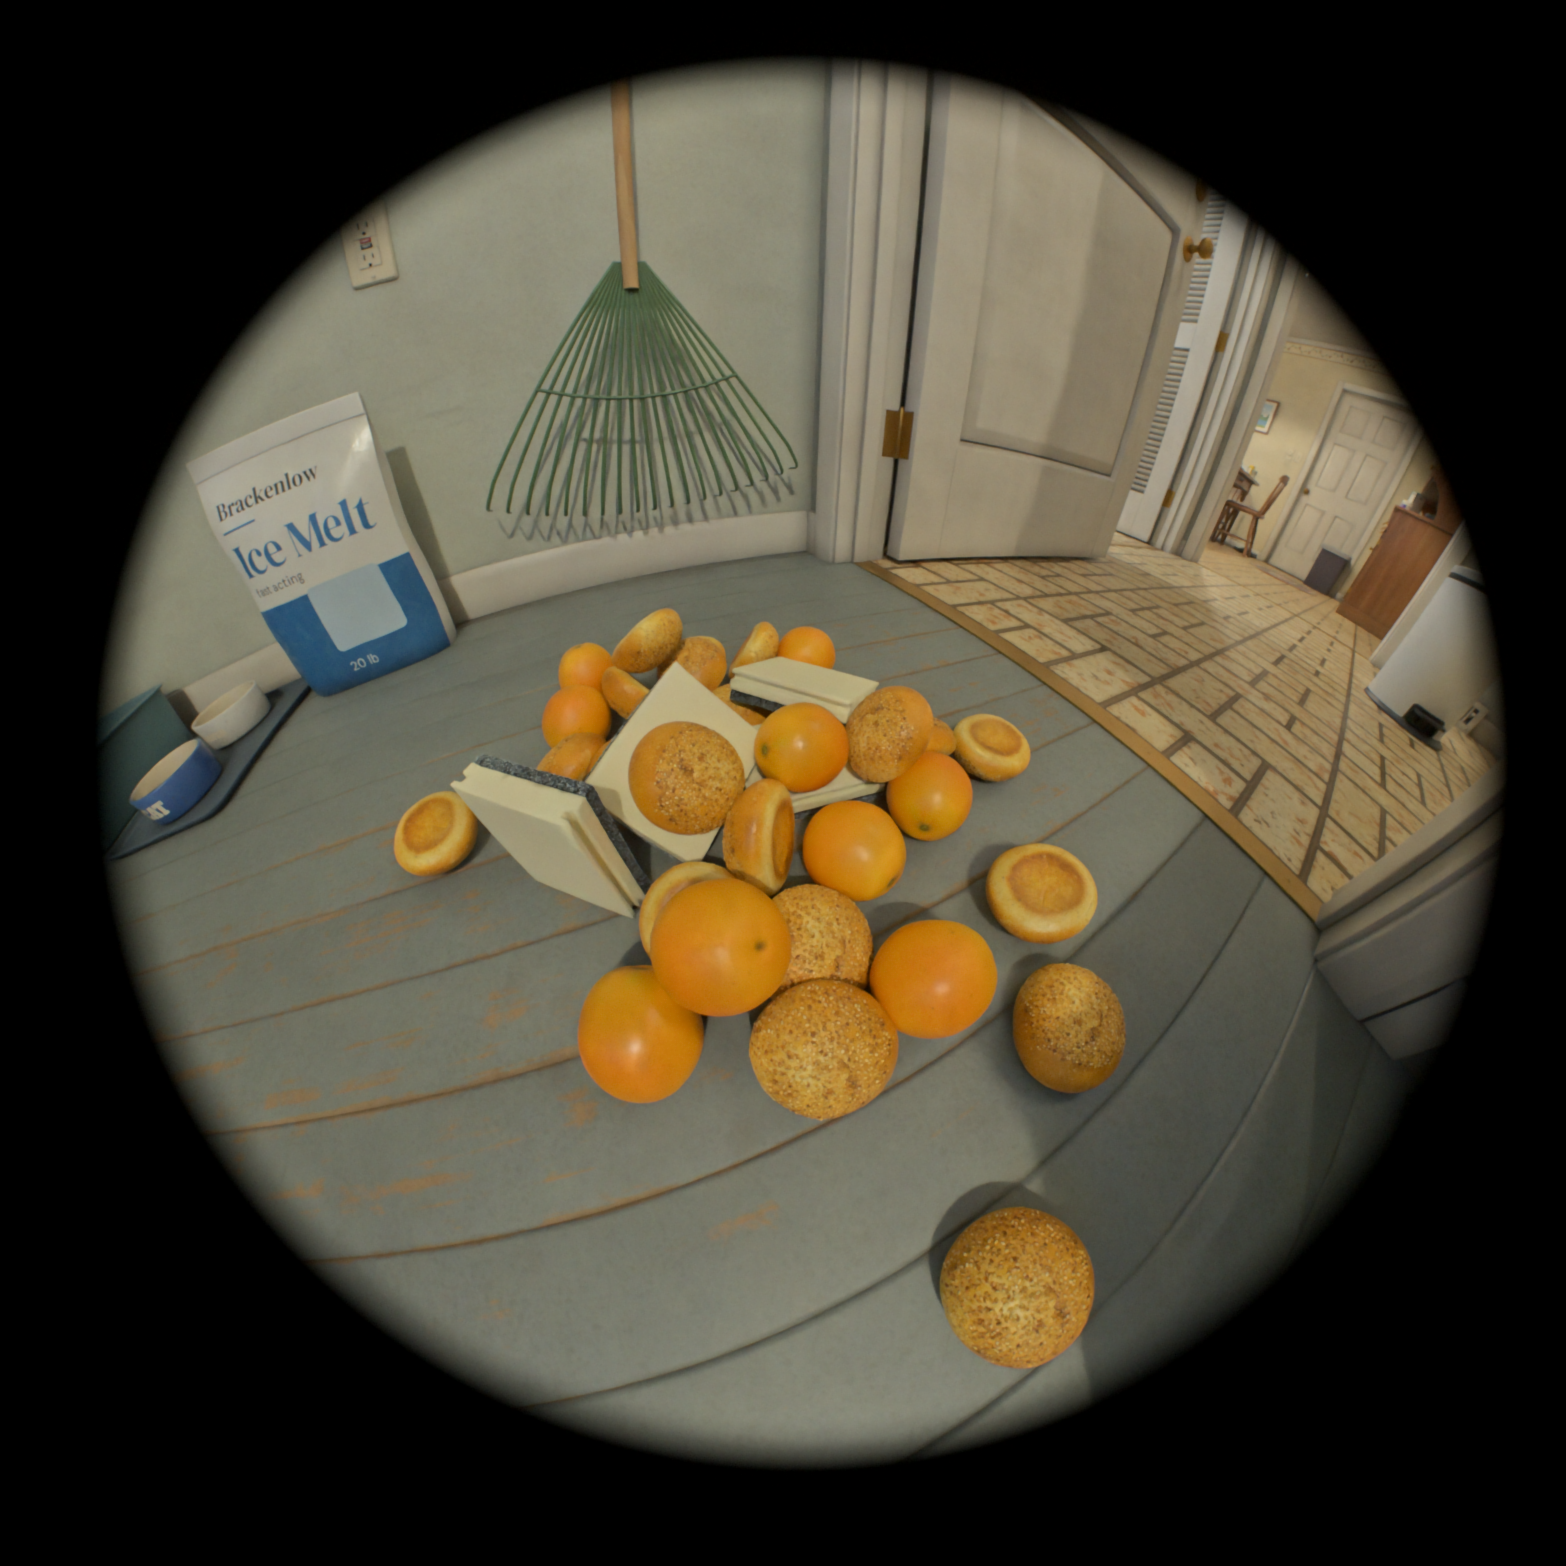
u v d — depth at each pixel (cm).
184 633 30.8
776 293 46.5
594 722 32.6
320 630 38.0
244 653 39.7
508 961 21.5
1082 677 48.9
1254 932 22.1
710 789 23.0
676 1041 15.3
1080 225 35.9
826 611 59.1
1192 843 28.9
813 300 49.0
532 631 55.5
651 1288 10.4
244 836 24.8
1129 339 55.6
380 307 24.9
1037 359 55.0
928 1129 16.2
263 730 37.8
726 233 37.1
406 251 21.7
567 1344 7.8
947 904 25.9
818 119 25.9
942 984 16.5
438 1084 15.4
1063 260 40.9
